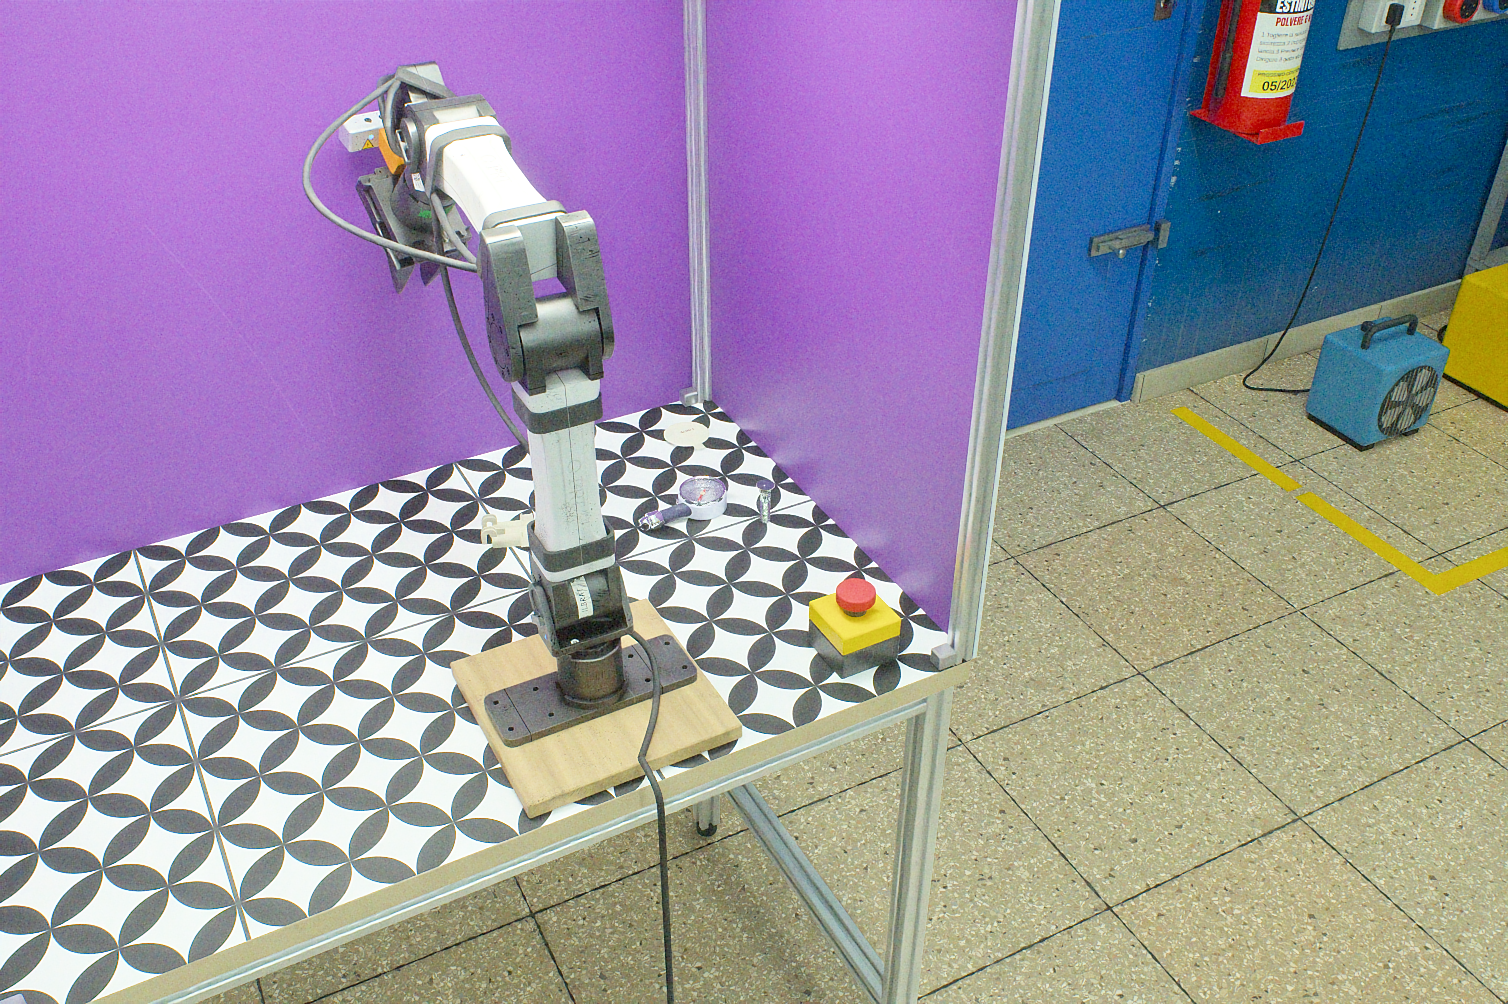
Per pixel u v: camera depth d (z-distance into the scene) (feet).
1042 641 8.742
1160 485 10.167
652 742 4.228
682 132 5.325
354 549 5.117
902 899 5.323
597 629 4.266
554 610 4.110
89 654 4.638
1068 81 9.182
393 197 4.498
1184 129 9.852
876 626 4.497
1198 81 9.675
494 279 3.558
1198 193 10.257
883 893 7.129
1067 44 9.018
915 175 4.138
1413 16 10.071
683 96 5.248
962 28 3.744
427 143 3.978
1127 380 10.989
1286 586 9.204
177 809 4.081
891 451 4.727
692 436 5.704
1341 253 11.411
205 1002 6.591
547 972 6.733
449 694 4.486
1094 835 7.449
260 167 4.627
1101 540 9.614
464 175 3.828
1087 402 10.968
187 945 3.692
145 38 4.260
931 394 4.397
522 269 3.578
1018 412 10.652
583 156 5.176
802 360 5.130
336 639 4.705
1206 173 10.187
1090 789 7.720
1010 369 3.994
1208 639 8.763
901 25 3.990
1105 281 10.334
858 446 4.927
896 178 4.233
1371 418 10.323
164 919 3.760
